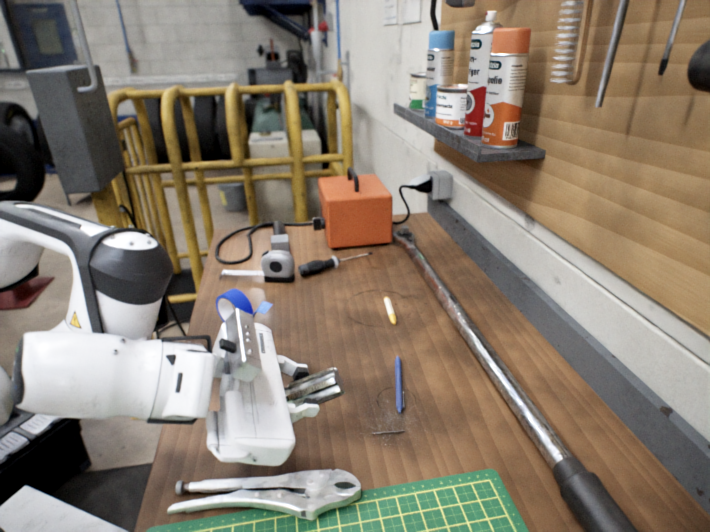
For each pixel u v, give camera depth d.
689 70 0.453
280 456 0.499
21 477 1.516
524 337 0.892
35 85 1.311
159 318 0.600
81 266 0.487
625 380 0.679
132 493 1.625
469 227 1.217
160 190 2.882
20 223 0.541
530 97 0.876
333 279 1.121
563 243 0.848
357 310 0.993
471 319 0.952
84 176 1.441
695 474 0.573
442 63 1.114
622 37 0.636
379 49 2.085
